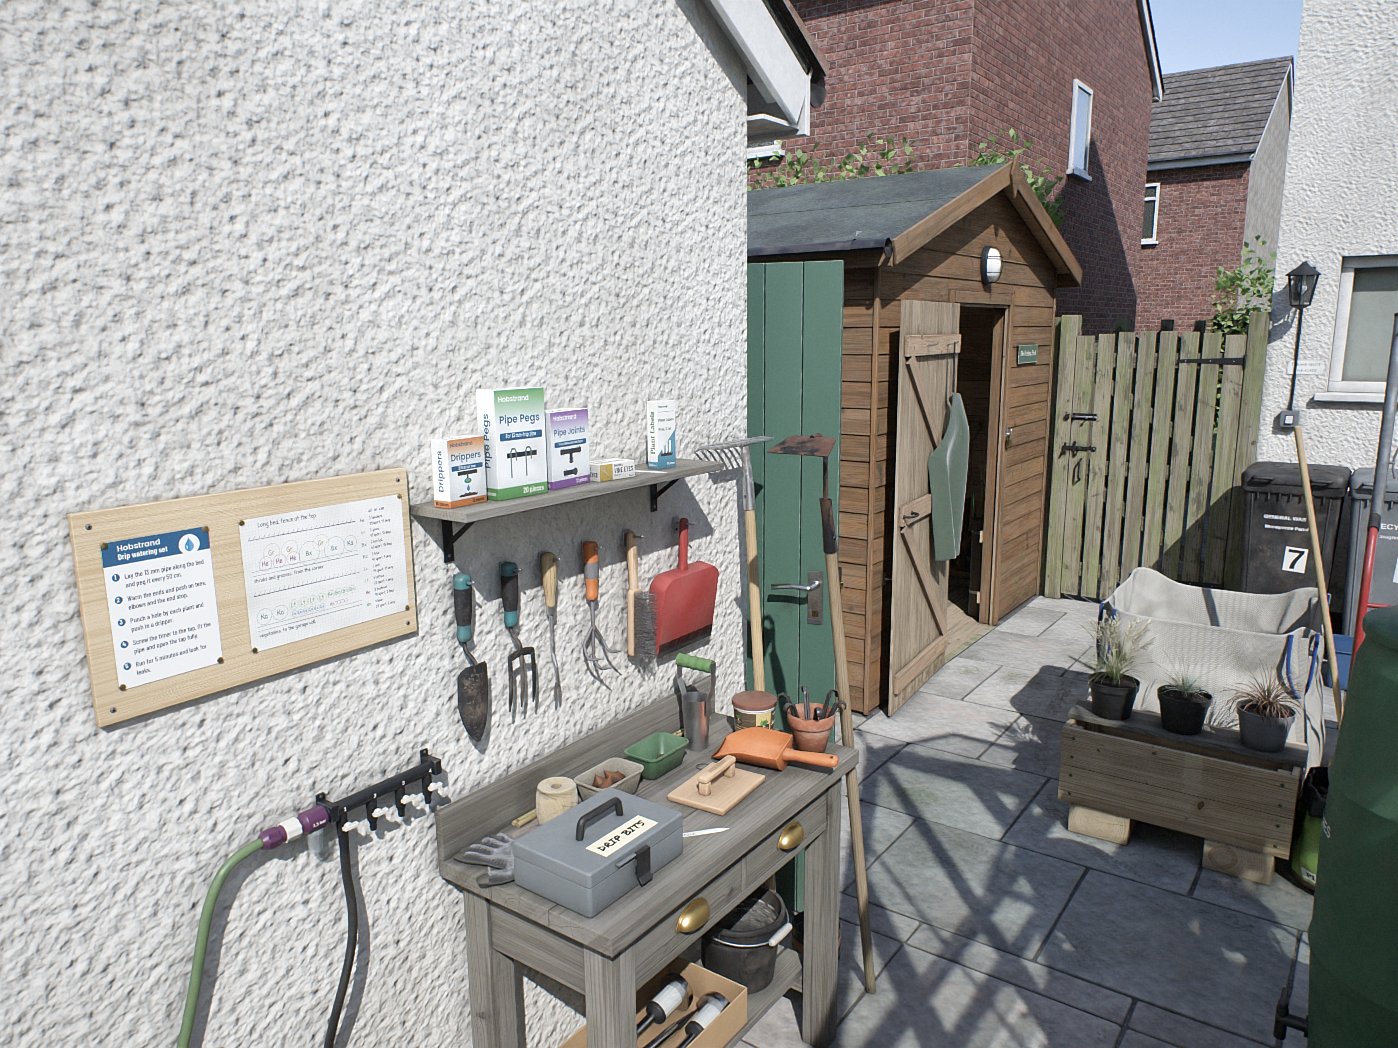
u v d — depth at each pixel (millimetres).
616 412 2176
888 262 4018
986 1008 2589
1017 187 5032
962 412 4728
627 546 2232
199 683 1454
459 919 1953
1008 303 5503
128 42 1294
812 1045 2456
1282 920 2958
